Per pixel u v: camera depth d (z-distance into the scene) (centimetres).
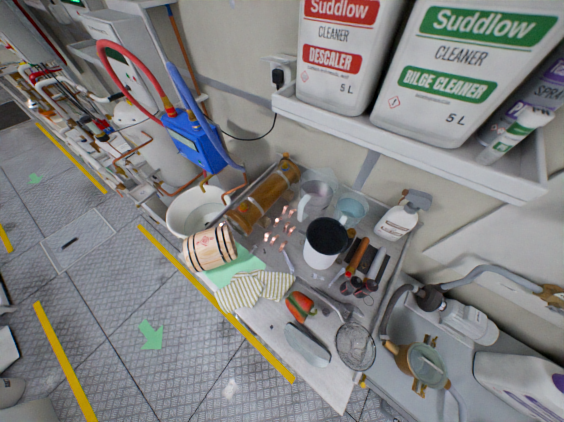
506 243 56.1
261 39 61.4
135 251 168.8
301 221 73.9
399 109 36.7
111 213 193.3
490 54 26.0
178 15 75.7
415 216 61.9
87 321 137.9
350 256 71.8
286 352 55.5
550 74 28.7
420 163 36.1
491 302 77.1
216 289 65.9
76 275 157.4
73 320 138.5
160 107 84.2
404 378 73.5
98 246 172.3
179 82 42.5
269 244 75.2
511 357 64.8
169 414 109.9
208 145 69.2
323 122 43.1
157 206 117.1
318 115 42.6
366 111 46.9
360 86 38.8
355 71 37.2
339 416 108.2
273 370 120.3
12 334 134.1
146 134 104.5
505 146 31.5
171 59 98.2
